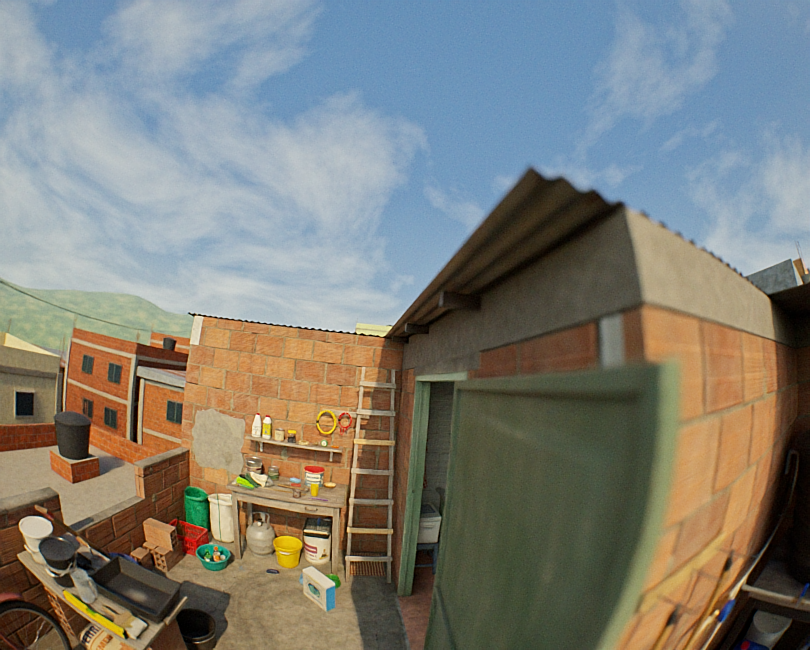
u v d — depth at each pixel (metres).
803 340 0.613
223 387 2.740
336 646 1.106
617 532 0.224
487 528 0.616
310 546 2.205
